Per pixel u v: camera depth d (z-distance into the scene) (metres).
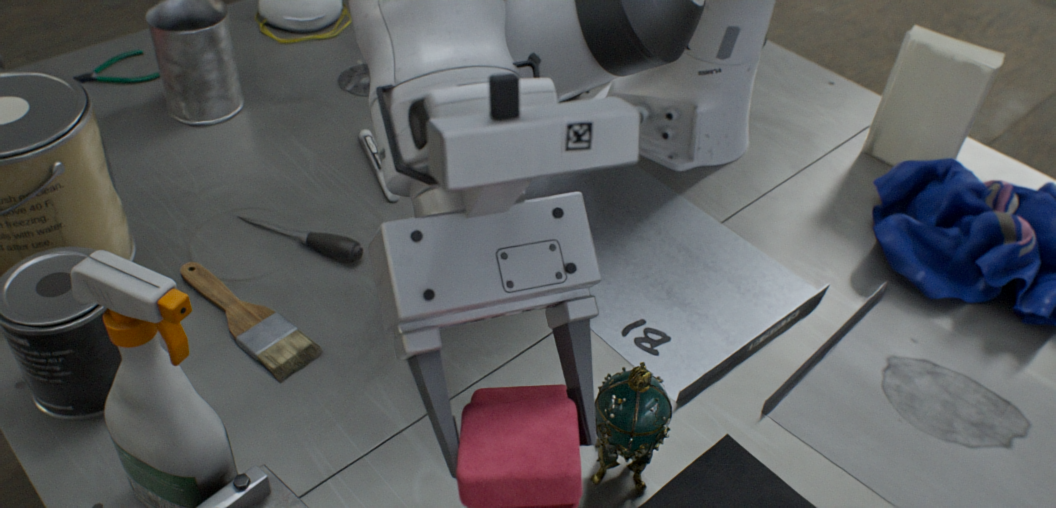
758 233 1.081
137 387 0.648
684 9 0.512
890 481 0.827
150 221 1.033
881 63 3.451
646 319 0.962
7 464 1.928
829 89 1.340
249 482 0.687
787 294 1.004
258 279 0.974
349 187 1.100
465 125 0.368
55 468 0.787
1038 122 3.201
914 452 0.853
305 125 1.192
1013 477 0.838
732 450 0.767
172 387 0.659
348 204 1.076
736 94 1.129
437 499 0.785
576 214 0.487
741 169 1.176
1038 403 0.907
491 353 0.915
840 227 1.098
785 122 1.266
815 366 0.926
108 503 0.765
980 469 0.843
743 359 0.928
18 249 0.864
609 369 0.908
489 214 0.473
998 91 3.346
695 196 1.128
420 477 0.801
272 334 0.901
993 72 1.054
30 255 0.872
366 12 0.486
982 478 0.835
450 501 0.785
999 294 1.025
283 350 0.889
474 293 0.463
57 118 0.846
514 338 0.932
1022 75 3.447
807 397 0.895
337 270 0.991
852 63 3.438
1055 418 0.894
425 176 0.466
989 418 0.889
